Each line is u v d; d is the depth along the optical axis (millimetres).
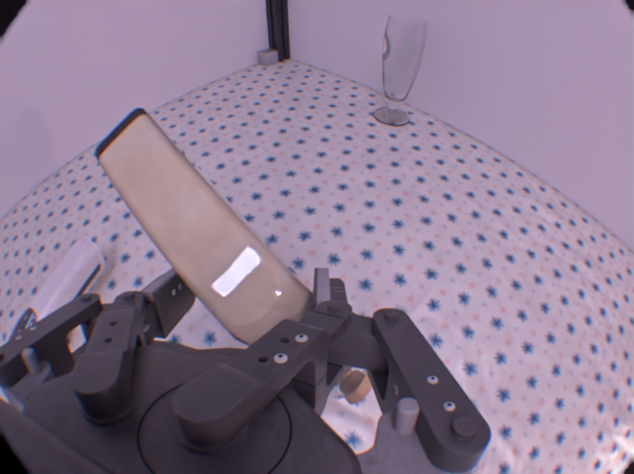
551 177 419
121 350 56
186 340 273
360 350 92
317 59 645
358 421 233
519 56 342
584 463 172
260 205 384
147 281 312
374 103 554
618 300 292
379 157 448
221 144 467
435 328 286
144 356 67
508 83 384
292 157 444
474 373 256
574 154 363
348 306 99
